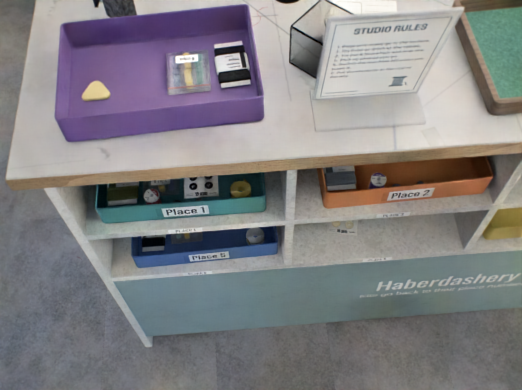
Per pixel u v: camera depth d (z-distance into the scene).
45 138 0.864
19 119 0.883
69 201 0.963
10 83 2.111
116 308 1.671
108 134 0.852
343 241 1.232
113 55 0.941
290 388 1.549
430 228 1.243
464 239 1.204
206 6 0.998
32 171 0.835
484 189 1.047
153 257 1.171
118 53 0.943
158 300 1.323
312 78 0.912
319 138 0.853
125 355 1.603
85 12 0.997
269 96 0.895
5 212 1.840
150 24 0.930
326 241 1.233
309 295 1.365
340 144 0.847
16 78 2.122
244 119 0.862
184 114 0.835
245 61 0.914
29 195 1.869
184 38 0.957
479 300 1.483
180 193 1.073
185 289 1.279
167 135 0.862
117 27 0.927
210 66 0.925
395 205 1.054
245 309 1.414
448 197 1.060
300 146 0.847
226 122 0.862
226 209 1.032
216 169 0.847
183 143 0.854
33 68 0.935
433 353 1.587
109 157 0.844
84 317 1.660
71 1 1.012
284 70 0.921
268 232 1.244
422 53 0.767
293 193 0.967
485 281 1.371
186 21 0.934
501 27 0.948
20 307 1.679
